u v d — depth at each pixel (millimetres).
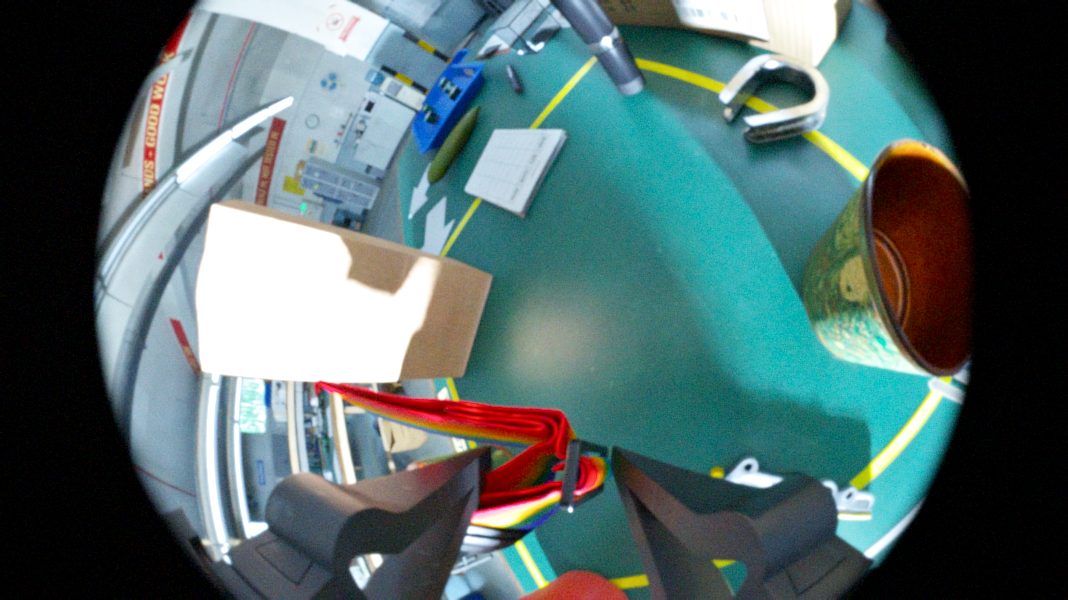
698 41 156
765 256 121
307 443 3872
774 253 117
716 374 130
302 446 1372
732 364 125
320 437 1940
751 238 128
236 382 1385
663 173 175
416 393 1933
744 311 126
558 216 240
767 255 120
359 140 3958
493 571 1043
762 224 123
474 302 279
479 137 389
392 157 4567
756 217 126
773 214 118
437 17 3096
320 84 2954
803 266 103
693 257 153
